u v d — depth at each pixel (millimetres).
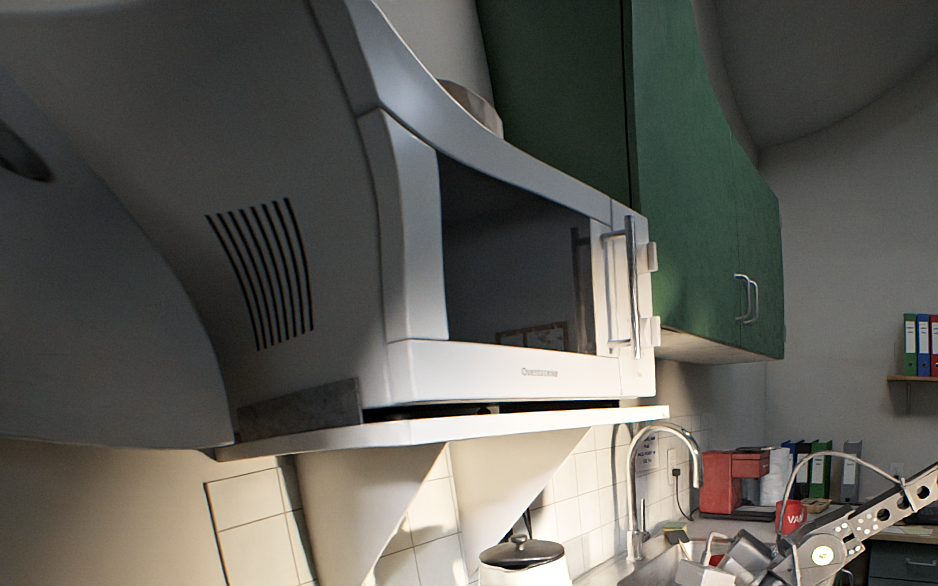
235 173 421
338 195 378
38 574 472
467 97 482
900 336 2500
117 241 404
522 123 859
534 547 707
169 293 416
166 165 452
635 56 757
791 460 2686
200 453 541
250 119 393
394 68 348
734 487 1817
